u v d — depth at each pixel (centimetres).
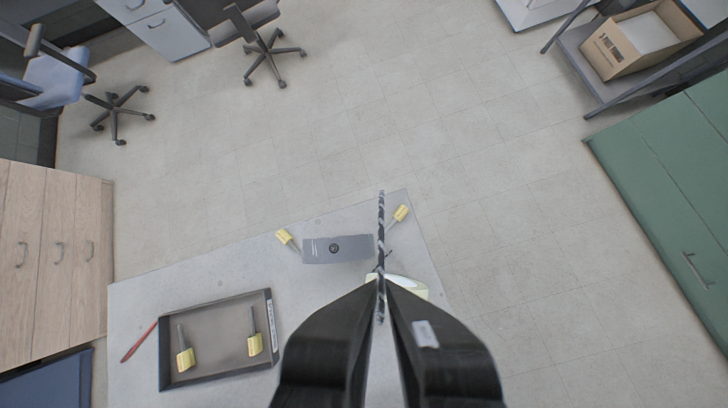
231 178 158.1
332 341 6.2
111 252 157.1
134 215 162.5
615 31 111.5
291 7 187.7
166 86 187.1
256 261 49.9
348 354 5.8
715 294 94.1
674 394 100.5
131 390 47.3
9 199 118.7
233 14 113.1
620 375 104.6
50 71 141.6
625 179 113.1
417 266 44.9
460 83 150.1
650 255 113.5
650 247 114.3
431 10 166.9
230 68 181.7
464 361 5.5
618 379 104.4
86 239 143.9
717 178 83.3
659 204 102.8
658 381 102.2
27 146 172.5
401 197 48.6
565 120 134.8
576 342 109.7
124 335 50.3
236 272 49.9
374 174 143.9
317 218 50.2
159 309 50.5
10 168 122.4
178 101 181.5
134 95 189.9
